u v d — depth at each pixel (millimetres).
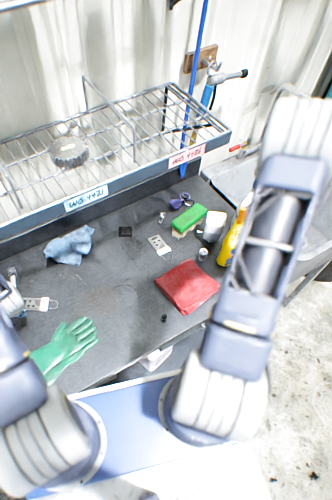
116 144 1029
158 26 809
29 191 996
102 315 973
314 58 1187
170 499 540
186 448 541
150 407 576
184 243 1103
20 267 1065
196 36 883
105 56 800
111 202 1132
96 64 803
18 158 892
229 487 547
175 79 955
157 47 850
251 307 368
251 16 922
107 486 551
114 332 945
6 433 364
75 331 933
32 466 358
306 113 338
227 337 374
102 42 771
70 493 546
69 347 908
